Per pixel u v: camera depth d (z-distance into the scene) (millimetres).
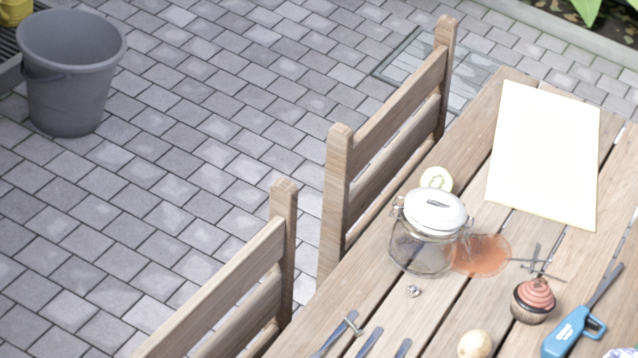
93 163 2912
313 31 3621
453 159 1955
